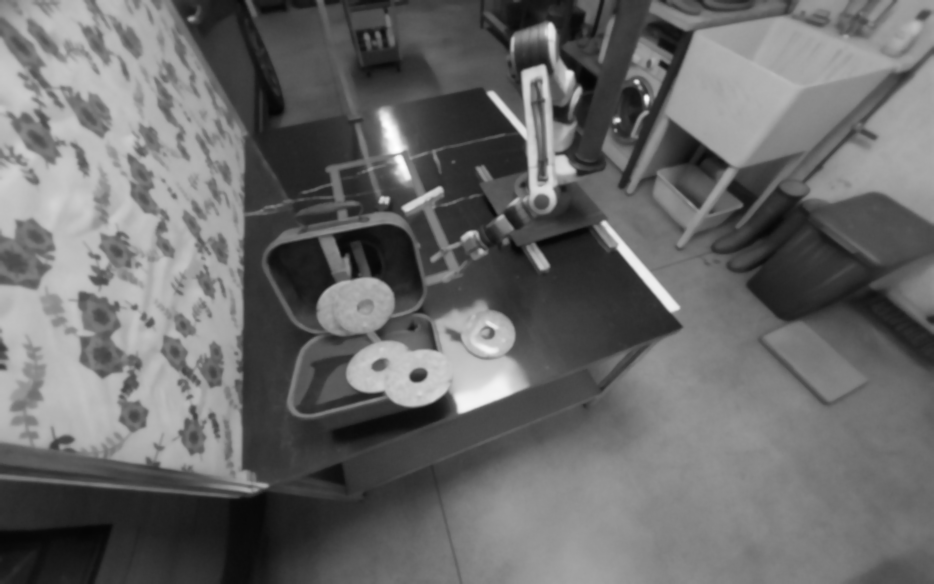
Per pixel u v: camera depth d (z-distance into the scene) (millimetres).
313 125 1349
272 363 776
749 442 1321
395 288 812
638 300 851
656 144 1842
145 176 647
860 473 1253
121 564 541
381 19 3983
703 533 1162
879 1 1309
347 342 725
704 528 1170
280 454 667
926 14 1174
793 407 1391
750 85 1292
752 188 1947
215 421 623
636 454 1305
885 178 1428
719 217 1860
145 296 551
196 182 832
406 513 1213
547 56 488
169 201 698
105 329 461
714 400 1414
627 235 1953
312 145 1270
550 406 1191
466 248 642
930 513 1180
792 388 1435
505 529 1180
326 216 1049
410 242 723
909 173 1360
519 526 1184
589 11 2762
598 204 2106
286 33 3801
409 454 1113
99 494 532
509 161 1188
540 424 1375
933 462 1268
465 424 1163
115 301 491
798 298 1507
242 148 1245
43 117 470
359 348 711
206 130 985
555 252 946
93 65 602
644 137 1886
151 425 485
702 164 2027
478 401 717
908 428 1337
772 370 1482
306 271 740
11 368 343
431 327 751
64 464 345
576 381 1239
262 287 899
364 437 681
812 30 1428
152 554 594
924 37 1233
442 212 1048
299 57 3431
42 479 341
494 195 1031
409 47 3512
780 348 1496
